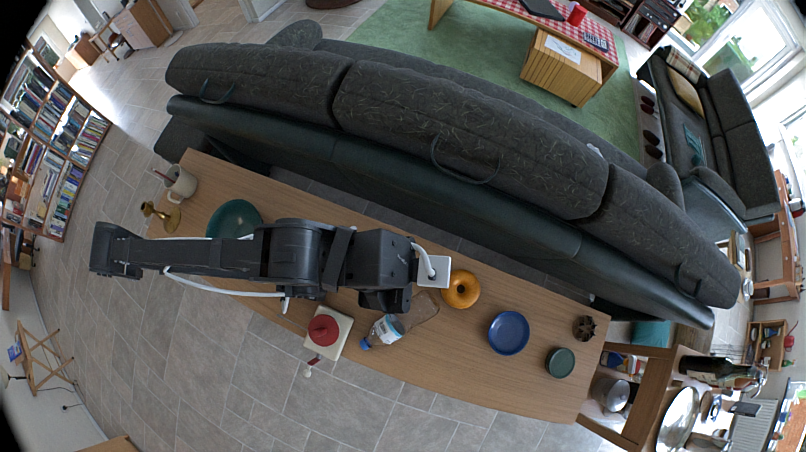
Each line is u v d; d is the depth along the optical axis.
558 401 0.617
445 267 0.309
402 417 1.145
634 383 0.953
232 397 1.085
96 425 0.772
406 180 0.522
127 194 1.238
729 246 0.912
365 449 1.096
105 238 0.234
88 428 0.656
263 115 0.525
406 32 1.611
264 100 0.498
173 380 1.052
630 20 1.791
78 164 1.064
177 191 0.596
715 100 1.129
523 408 0.610
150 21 1.211
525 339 0.620
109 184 1.236
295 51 0.447
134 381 0.995
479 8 1.753
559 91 1.471
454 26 1.661
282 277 0.251
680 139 1.169
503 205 0.515
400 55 1.077
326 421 1.112
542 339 0.650
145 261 0.246
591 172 0.431
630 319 0.957
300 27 0.872
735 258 0.873
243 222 0.644
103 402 0.879
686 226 0.431
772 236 1.286
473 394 0.612
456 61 1.566
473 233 0.766
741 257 0.851
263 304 0.619
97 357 0.959
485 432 1.150
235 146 0.847
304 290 0.461
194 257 0.256
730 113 0.979
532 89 1.568
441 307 0.650
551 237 0.516
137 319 1.091
